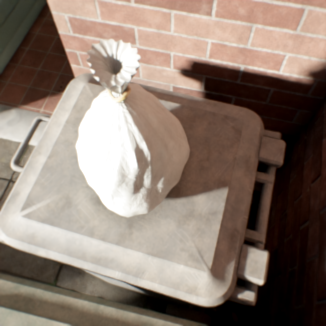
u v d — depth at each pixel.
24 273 1.604
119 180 0.581
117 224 0.698
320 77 0.976
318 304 0.753
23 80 2.148
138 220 0.700
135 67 0.459
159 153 0.579
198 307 1.529
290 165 1.280
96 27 1.025
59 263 1.616
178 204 0.715
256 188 0.841
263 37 0.905
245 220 0.728
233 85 1.097
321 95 1.038
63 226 0.699
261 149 0.808
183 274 0.665
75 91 0.876
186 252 0.672
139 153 0.556
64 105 0.858
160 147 0.571
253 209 1.742
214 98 1.179
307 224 0.954
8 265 1.621
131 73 0.454
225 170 0.755
